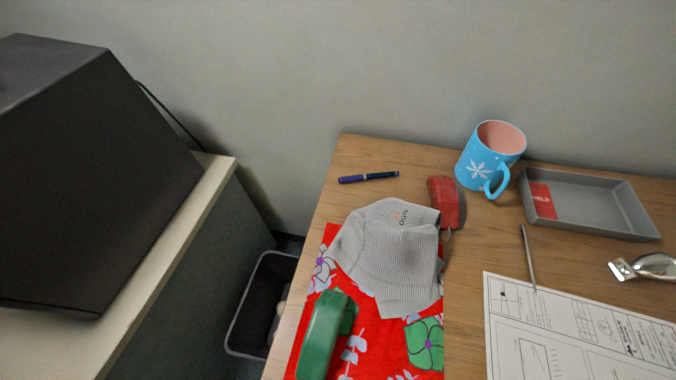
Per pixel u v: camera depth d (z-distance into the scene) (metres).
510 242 0.485
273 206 1.121
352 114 0.619
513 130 0.502
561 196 0.543
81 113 0.453
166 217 0.660
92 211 0.493
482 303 0.422
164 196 0.643
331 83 0.560
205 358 0.856
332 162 0.595
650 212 0.527
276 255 1.037
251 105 0.660
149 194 0.601
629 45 0.405
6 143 0.379
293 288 0.433
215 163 0.798
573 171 0.587
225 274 0.885
